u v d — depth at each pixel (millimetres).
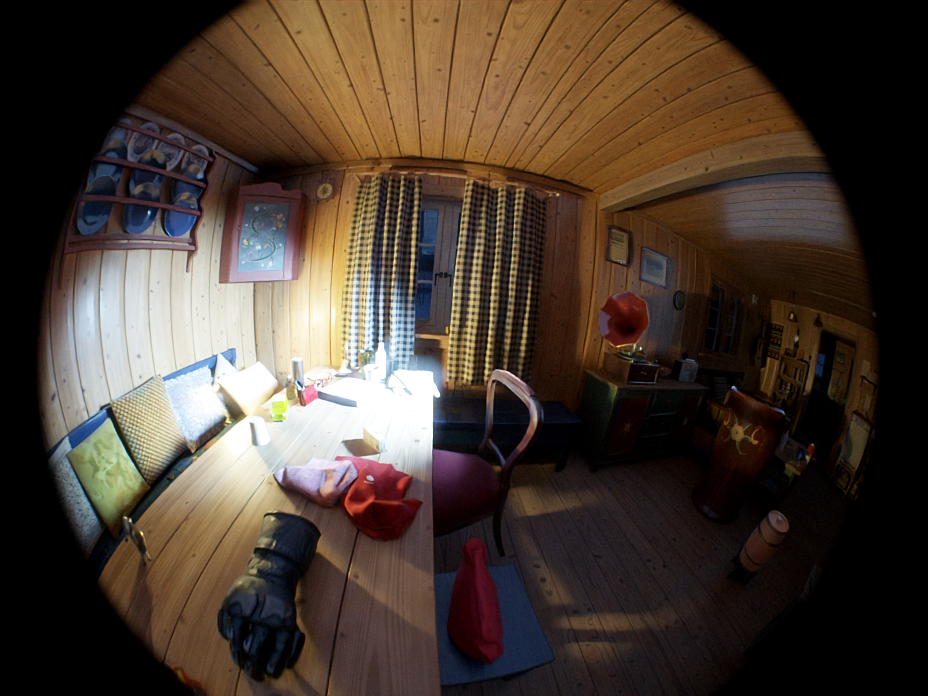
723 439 1137
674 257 1851
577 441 2088
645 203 1516
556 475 1803
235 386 1183
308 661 150
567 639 603
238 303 1460
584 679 380
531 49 419
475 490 971
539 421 804
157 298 683
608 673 371
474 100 818
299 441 708
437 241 1763
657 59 222
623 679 309
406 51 466
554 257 1798
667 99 409
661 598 662
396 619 269
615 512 1367
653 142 759
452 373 1847
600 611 710
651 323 2007
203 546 255
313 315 1749
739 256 1540
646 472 1762
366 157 1423
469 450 2097
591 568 975
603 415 1764
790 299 1548
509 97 763
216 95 308
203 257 992
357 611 269
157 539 185
